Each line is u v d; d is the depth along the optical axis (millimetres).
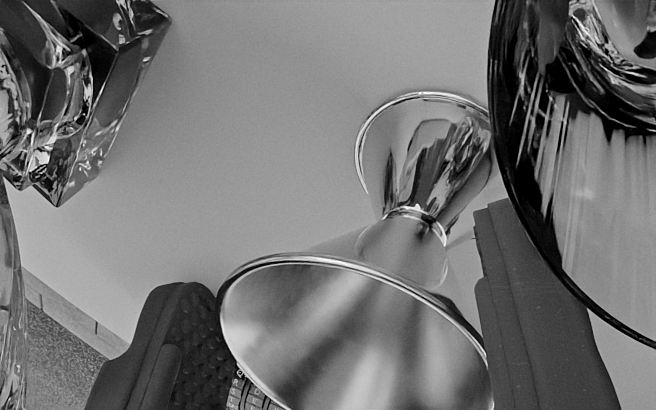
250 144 205
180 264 268
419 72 162
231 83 193
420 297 98
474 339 98
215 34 184
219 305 126
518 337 81
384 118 170
